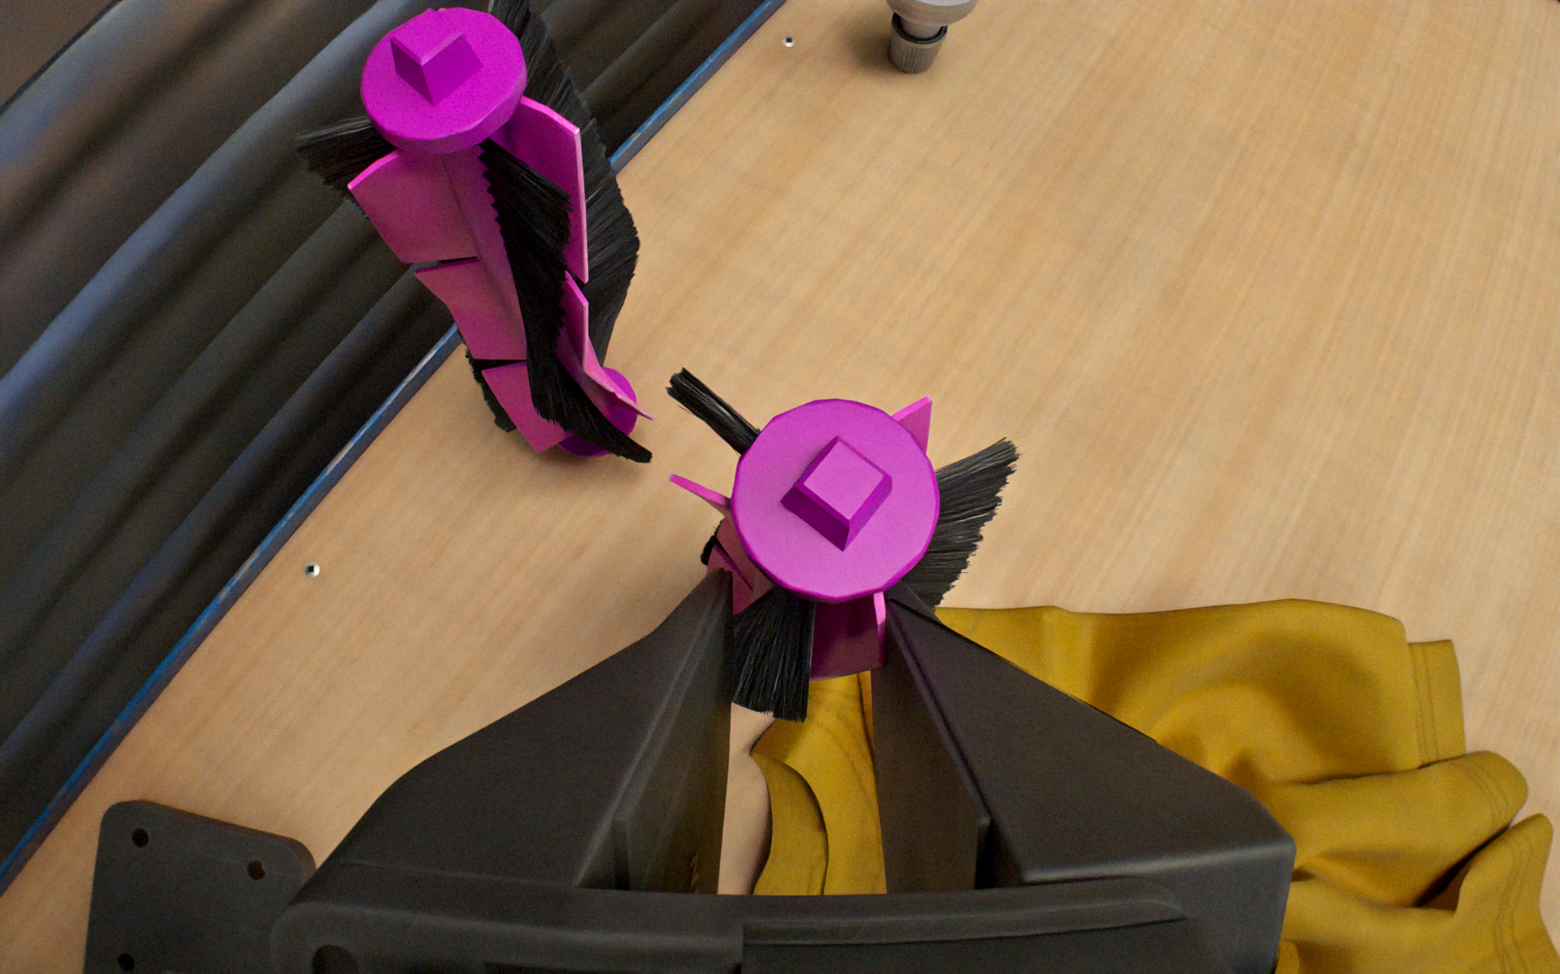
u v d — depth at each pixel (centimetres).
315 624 27.1
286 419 43.4
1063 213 33.7
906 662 9.8
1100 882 5.5
